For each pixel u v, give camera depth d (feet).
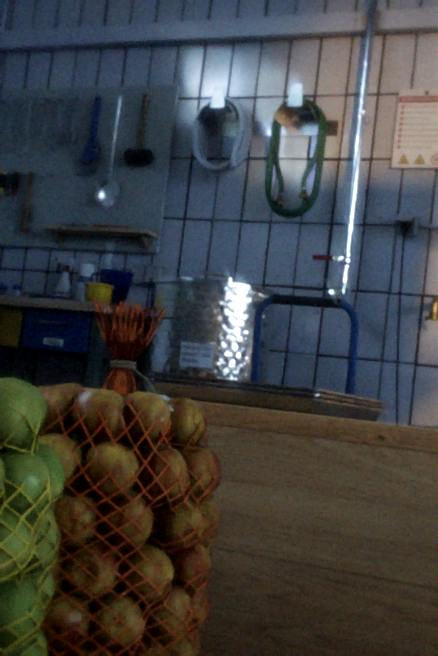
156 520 4.178
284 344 12.605
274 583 5.224
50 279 14.142
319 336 12.436
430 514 4.940
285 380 12.545
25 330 12.140
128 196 13.661
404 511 4.993
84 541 3.916
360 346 12.201
